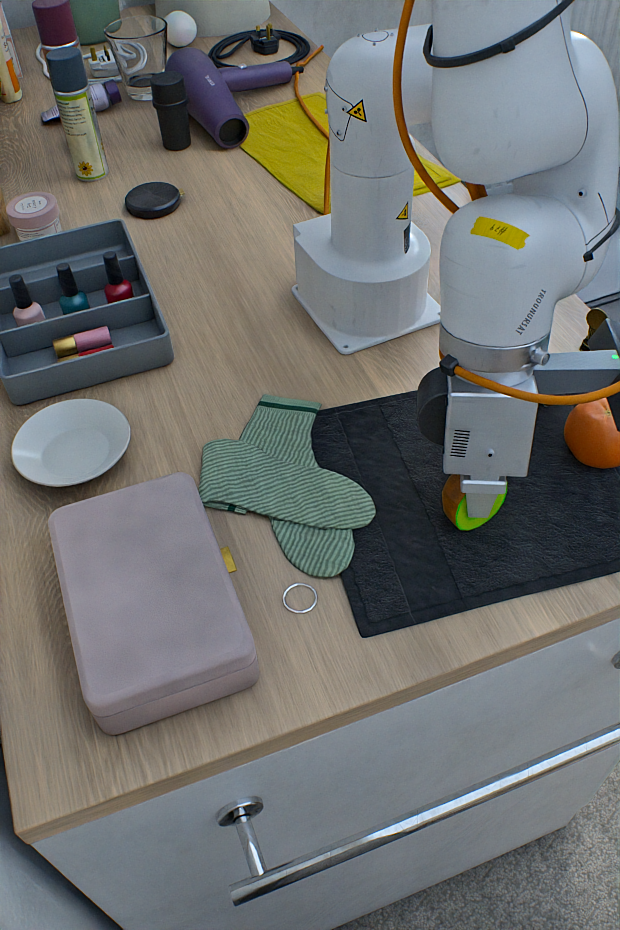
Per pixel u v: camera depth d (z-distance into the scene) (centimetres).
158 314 80.5
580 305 85.0
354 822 76.6
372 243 75.6
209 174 106.8
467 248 49.5
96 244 94.0
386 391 77.2
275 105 119.2
